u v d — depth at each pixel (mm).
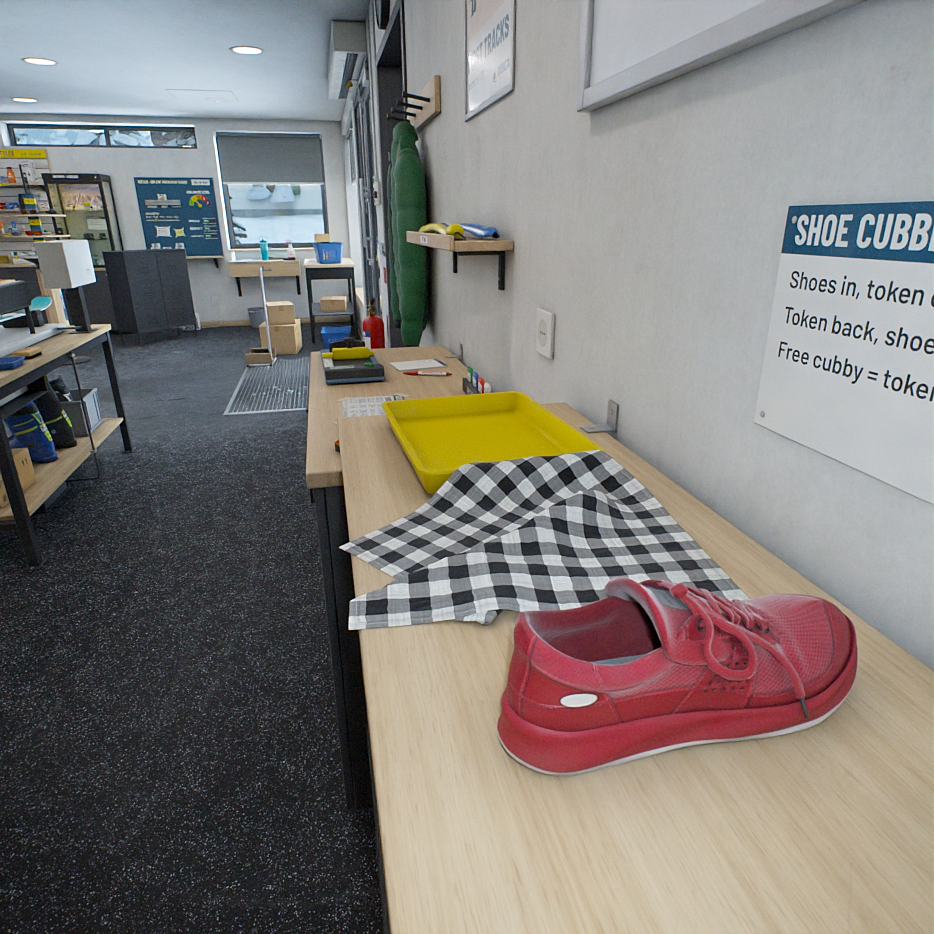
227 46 4546
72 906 1293
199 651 2058
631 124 826
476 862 312
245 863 1376
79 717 1787
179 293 7436
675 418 782
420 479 748
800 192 549
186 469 3576
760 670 376
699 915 288
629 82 778
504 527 648
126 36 4283
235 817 1483
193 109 7067
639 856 314
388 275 3923
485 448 866
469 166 1691
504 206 1410
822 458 551
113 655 2042
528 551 586
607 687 342
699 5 645
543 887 300
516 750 363
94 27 4080
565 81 1023
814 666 392
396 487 752
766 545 634
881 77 463
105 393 5186
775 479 612
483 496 696
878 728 392
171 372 5896
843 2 468
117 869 1366
